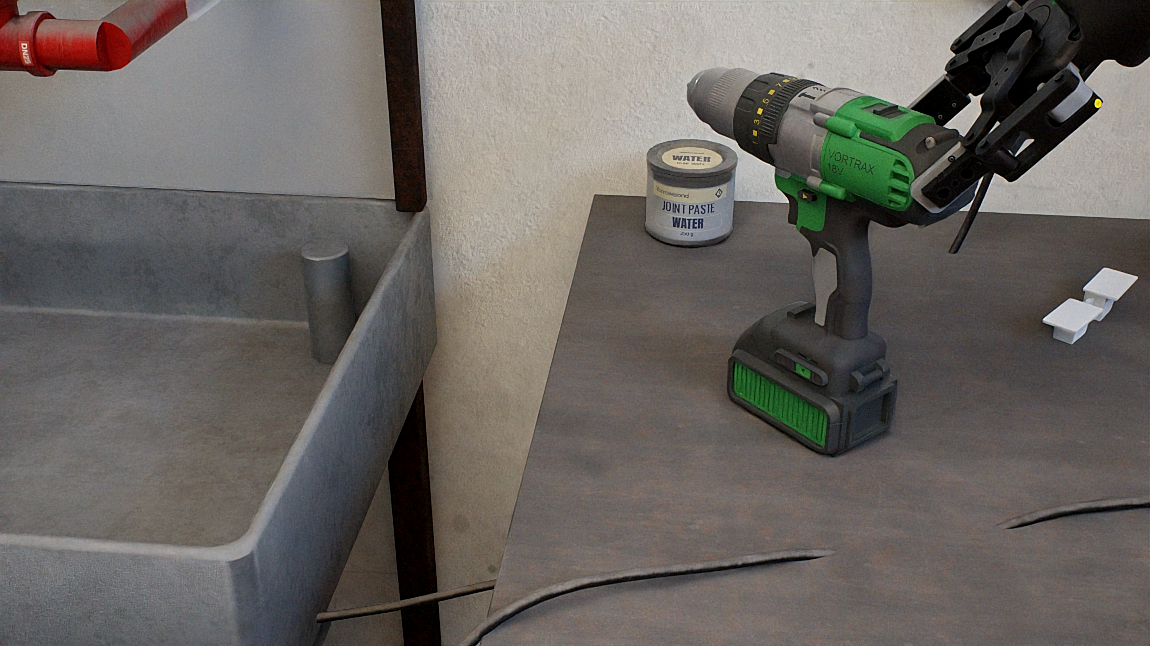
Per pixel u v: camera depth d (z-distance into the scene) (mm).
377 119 1199
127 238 1256
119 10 886
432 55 1162
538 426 865
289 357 1229
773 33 1116
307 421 887
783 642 686
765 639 688
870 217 762
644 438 852
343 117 1202
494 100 1176
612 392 901
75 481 1058
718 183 1073
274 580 812
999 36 703
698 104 840
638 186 1201
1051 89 632
